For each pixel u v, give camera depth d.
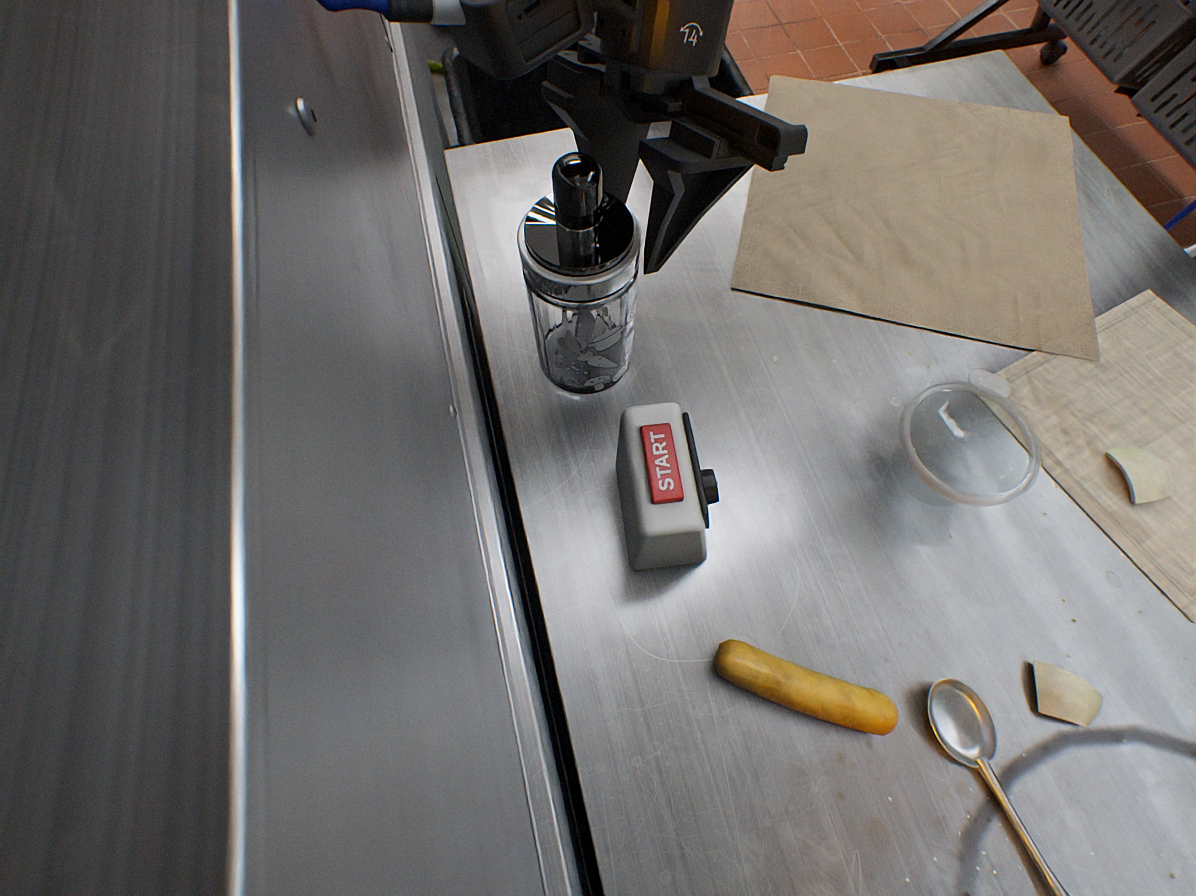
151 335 0.090
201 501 0.079
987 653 0.328
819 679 0.303
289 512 0.092
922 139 0.505
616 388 0.399
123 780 0.065
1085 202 0.477
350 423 0.130
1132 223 0.468
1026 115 0.519
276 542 0.085
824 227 0.460
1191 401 0.397
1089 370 0.407
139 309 0.092
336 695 0.091
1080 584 0.345
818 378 0.403
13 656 0.071
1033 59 1.966
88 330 0.091
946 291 0.435
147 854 0.063
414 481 0.179
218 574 0.075
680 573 0.346
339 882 0.079
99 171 0.105
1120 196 0.481
